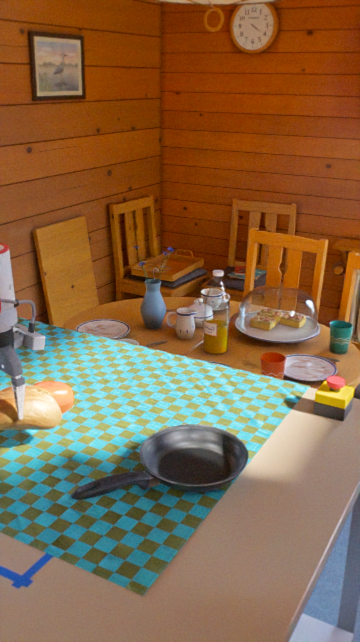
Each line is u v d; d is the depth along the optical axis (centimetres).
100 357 167.2
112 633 84.8
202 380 155.3
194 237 415.5
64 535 102.5
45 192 316.6
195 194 405.1
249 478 117.8
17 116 290.1
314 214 371.9
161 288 360.3
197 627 85.9
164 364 163.6
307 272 385.5
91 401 144.6
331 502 111.5
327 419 138.5
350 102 342.6
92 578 94.0
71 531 103.4
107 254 375.2
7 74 280.0
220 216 401.6
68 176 330.1
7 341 112.9
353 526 152.8
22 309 317.8
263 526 105.3
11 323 111.5
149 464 118.8
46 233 317.9
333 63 340.5
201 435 127.2
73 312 339.6
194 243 416.9
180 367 162.0
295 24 343.5
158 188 412.9
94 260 364.9
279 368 180.8
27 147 299.5
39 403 119.0
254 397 147.3
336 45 336.9
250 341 218.4
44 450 125.6
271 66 356.7
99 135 346.9
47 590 91.7
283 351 210.7
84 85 325.5
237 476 118.2
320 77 346.0
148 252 416.9
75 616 87.4
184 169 403.3
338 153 354.2
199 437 127.2
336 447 128.1
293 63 350.4
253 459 123.7
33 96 295.4
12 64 281.5
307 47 344.3
